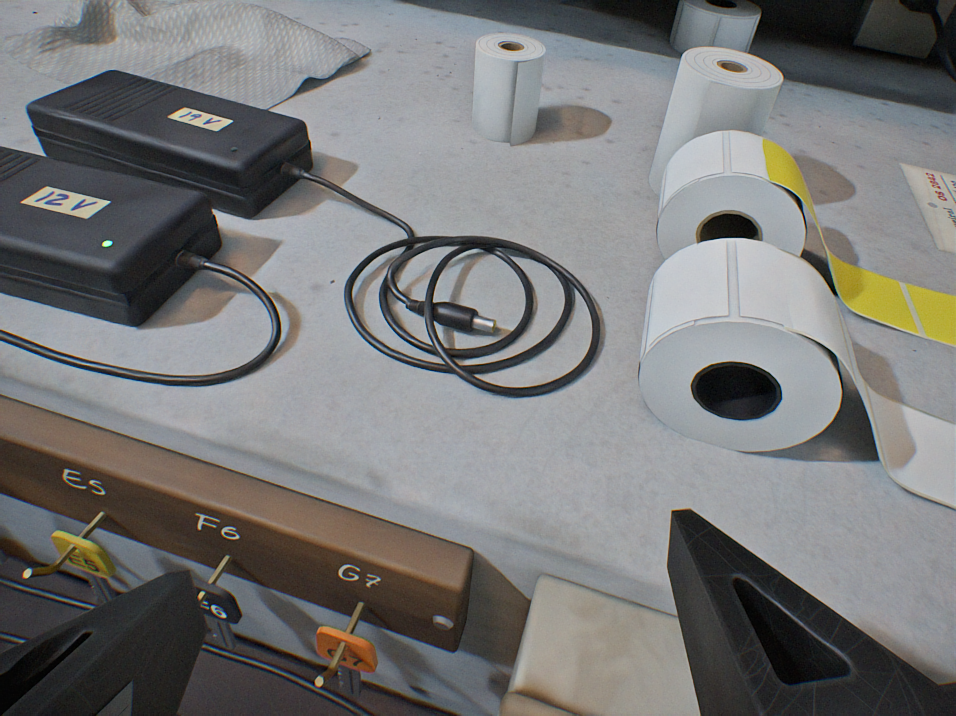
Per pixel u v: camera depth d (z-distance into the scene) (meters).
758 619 0.103
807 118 0.465
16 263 0.221
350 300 0.249
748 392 0.213
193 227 0.248
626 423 0.222
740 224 0.297
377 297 0.259
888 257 0.327
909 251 0.334
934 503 0.210
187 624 0.106
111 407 0.207
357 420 0.210
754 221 0.263
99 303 0.224
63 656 0.088
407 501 0.192
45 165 0.255
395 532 0.198
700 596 0.104
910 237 0.346
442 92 0.429
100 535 0.292
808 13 0.647
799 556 0.190
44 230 0.223
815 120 0.464
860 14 0.626
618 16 0.620
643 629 0.183
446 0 0.597
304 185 0.319
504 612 0.222
